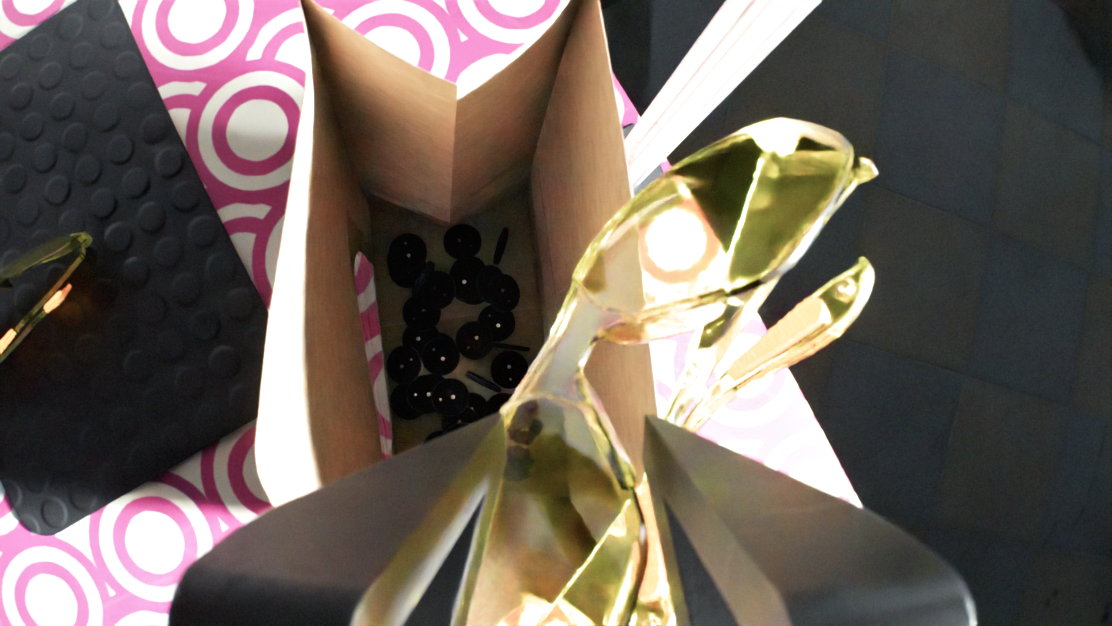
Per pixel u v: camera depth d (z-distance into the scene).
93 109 0.514
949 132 1.479
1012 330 1.469
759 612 0.076
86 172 0.511
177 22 0.526
